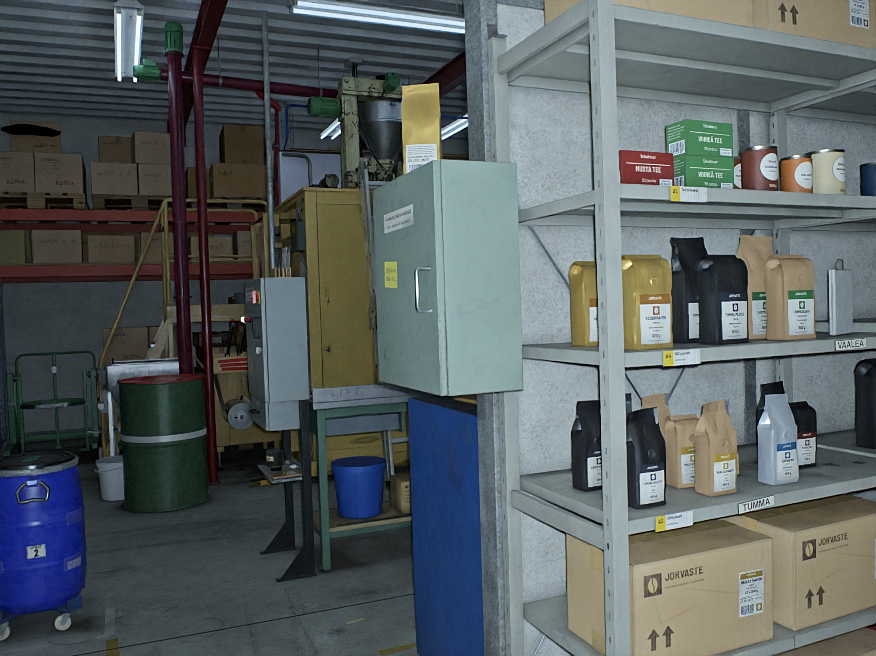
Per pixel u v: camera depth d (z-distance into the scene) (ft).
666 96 7.101
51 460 10.214
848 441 7.511
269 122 13.017
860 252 8.303
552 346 6.147
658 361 5.153
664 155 5.320
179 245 18.545
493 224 5.831
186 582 11.908
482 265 5.797
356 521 12.587
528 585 6.665
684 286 5.915
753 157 5.760
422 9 16.736
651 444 5.367
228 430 20.696
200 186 18.614
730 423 5.719
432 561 8.034
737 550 5.531
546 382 6.713
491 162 5.818
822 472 6.233
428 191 5.732
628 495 5.391
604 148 4.953
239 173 23.633
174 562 12.902
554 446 6.754
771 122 7.653
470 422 7.008
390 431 17.798
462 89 25.141
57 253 21.646
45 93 24.198
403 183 6.222
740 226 7.480
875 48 6.243
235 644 9.599
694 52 5.999
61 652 9.455
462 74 21.471
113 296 27.189
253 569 12.446
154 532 14.746
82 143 26.717
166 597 11.283
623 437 5.037
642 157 5.245
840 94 7.038
